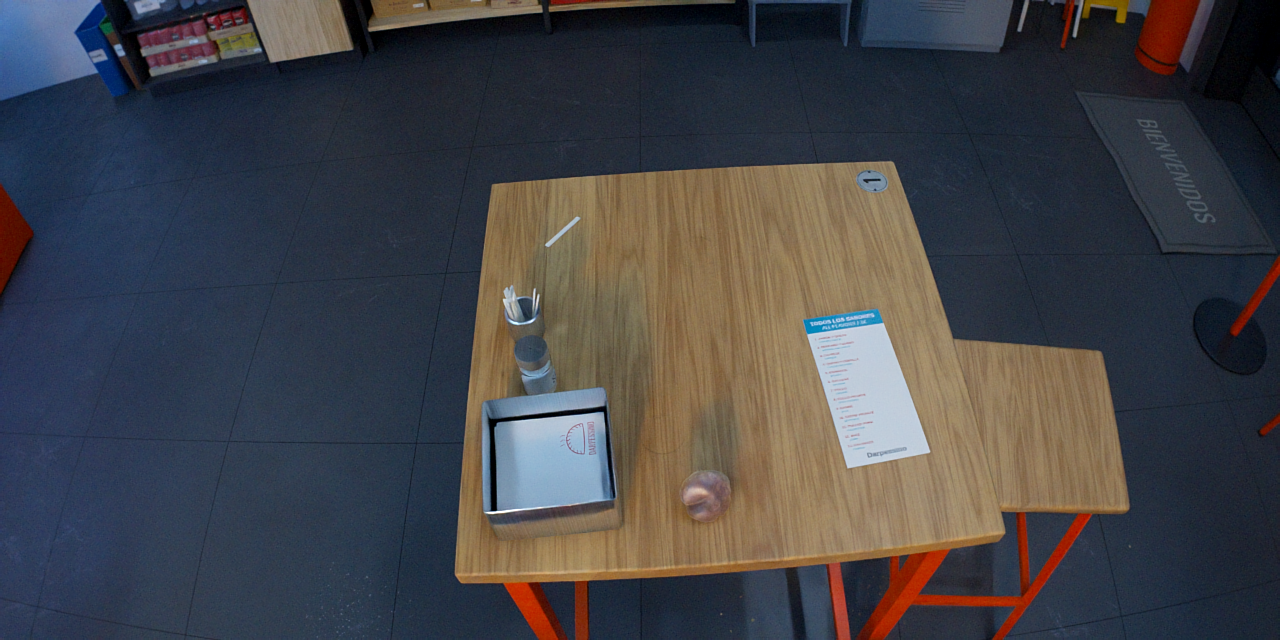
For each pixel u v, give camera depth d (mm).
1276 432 1969
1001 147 2754
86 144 3183
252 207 2774
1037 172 2671
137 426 2214
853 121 2857
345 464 2116
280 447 2155
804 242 1094
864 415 927
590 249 1106
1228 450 1956
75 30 3066
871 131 2820
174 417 2229
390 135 2954
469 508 884
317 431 2183
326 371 2307
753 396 953
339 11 3023
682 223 1126
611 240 1114
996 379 1295
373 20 3249
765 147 2785
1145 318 2262
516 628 1830
